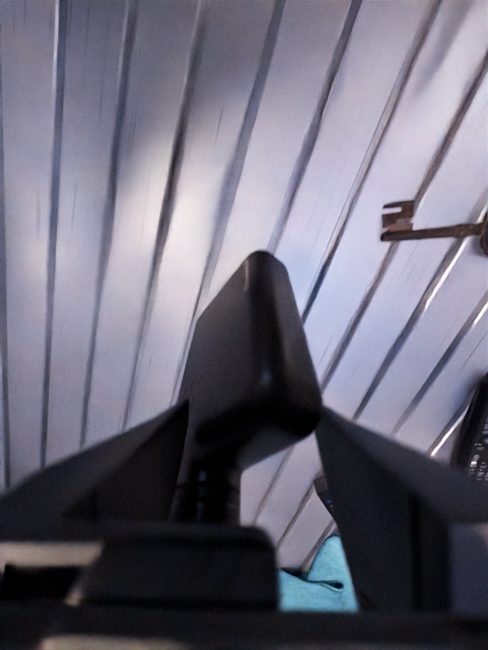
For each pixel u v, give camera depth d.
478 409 0.272
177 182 0.232
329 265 0.248
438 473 0.058
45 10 0.197
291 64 0.198
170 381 0.306
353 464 0.078
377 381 0.292
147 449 0.078
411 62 0.202
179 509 0.102
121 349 0.295
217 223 0.243
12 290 0.279
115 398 0.320
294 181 0.236
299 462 0.335
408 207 0.223
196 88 0.207
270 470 0.343
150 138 0.221
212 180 0.229
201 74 0.204
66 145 0.228
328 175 0.222
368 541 0.069
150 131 0.220
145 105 0.214
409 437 0.309
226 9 0.190
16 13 0.199
